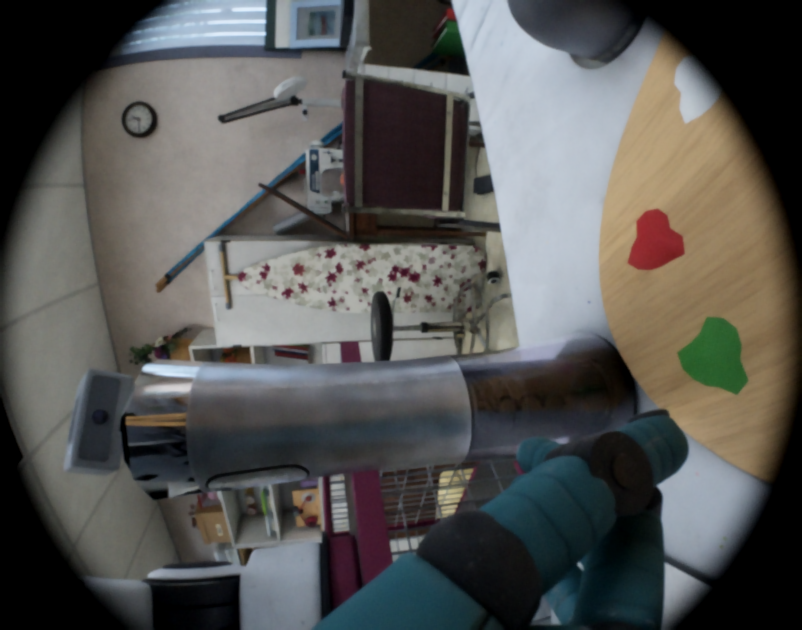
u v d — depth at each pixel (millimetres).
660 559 62
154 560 2434
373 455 164
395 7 1880
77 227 1806
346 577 325
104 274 2051
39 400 1468
